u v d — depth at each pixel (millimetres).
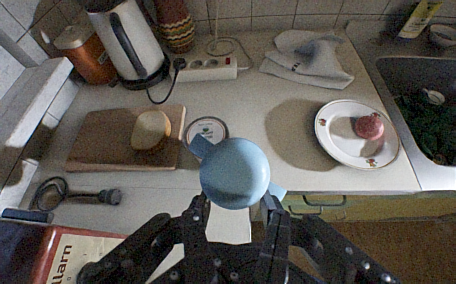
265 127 439
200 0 556
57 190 398
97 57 513
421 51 526
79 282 175
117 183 405
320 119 411
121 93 546
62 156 456
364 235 1035
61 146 472
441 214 887
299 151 401
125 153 419
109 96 546
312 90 481
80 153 432
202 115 474
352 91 469
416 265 930
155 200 379
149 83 530
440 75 554
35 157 447
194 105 493
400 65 543
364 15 561
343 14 566
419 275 906
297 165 387
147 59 490
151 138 399
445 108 536
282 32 620
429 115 519
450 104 573
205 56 591
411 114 560
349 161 359
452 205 684
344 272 74
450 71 537
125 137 441
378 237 1021
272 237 88
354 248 84
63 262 164
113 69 580
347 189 353
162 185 393
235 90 505
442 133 491
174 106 474
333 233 96
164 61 551
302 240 110
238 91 502
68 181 419
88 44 476
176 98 512
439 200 549
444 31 525
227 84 519
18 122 350
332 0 533
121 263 79
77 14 554
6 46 392
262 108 467
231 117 462
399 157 373
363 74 495
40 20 438
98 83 571
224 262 81
